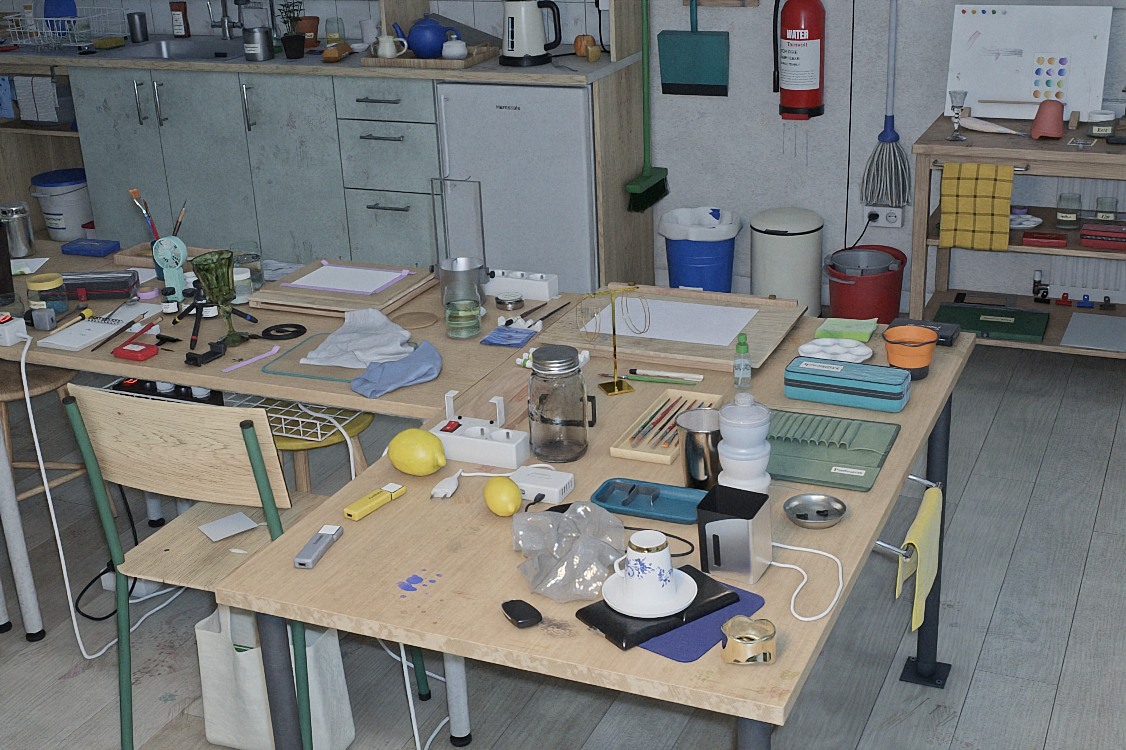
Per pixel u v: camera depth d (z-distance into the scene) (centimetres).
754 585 189.3
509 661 178.1
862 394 240.2
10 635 328.3
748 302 286.5
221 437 237.3
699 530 189.9
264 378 267.4
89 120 553.9
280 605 191.2
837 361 248.0
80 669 313.7
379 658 312.4
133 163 552.4
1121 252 409.3
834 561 194.2
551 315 293.1
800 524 202.8
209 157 536.2
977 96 443.9
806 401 245.7
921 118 477.6
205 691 281.2
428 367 261.2
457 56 484.6
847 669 300.4
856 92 483.5
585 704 293.0
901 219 487.8
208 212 545.8
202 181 541.6
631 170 504.0
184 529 274.1
